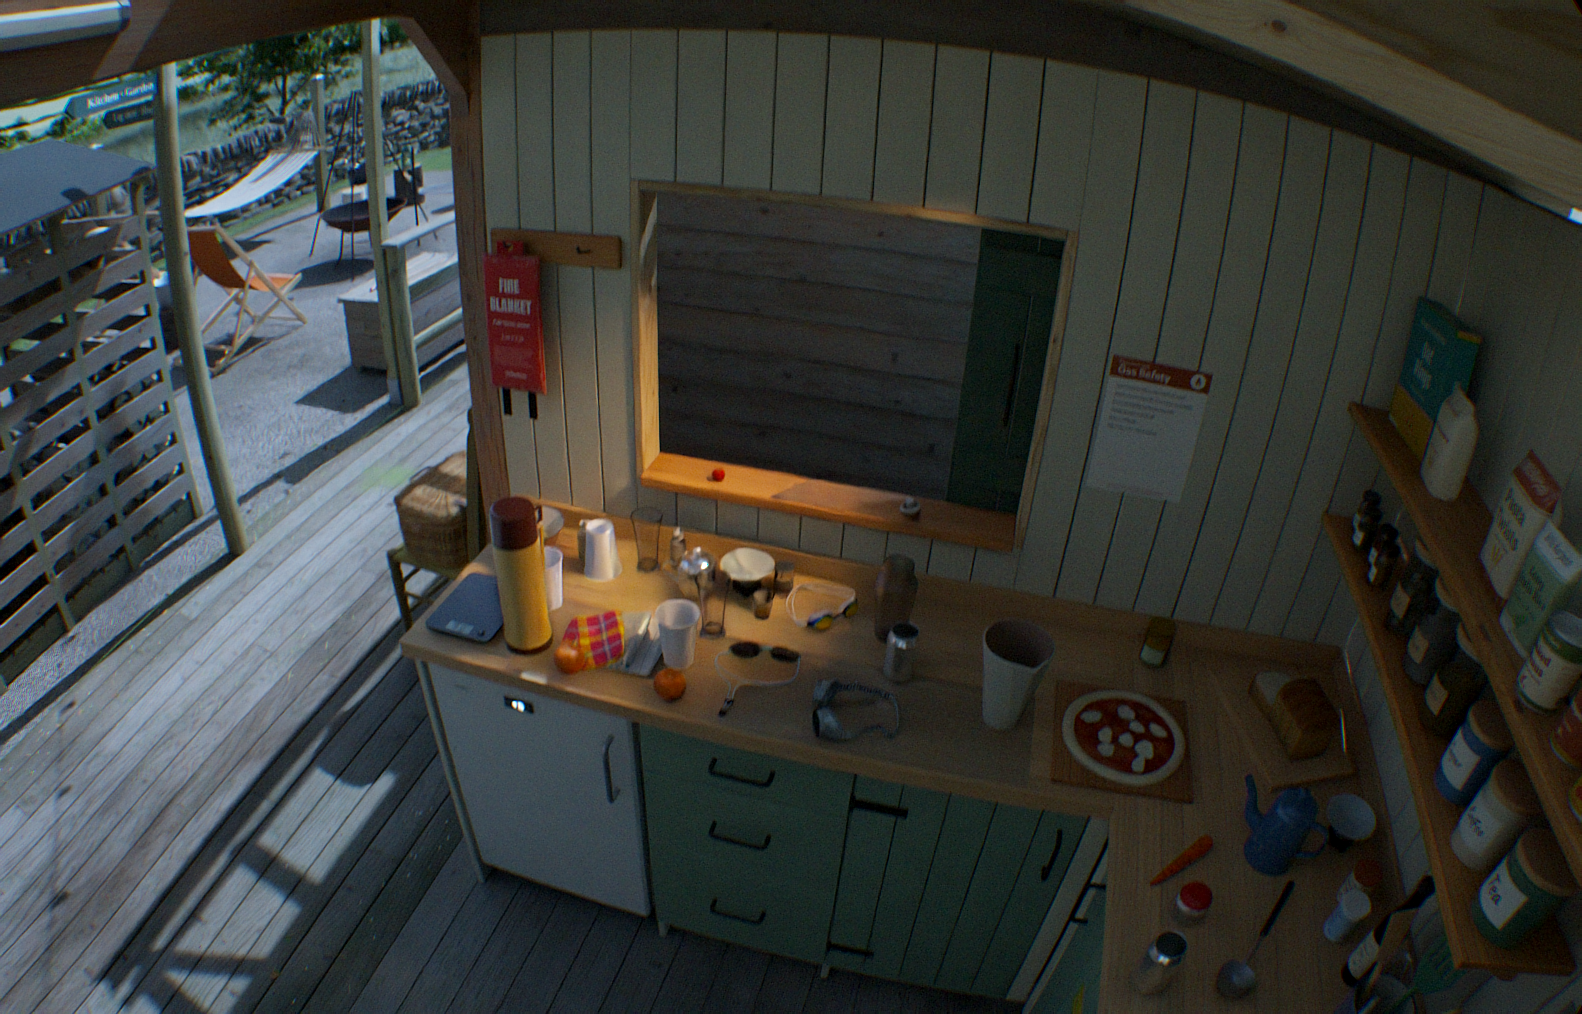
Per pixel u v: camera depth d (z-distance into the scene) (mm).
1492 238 1247
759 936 2092
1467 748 971
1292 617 1860
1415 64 765
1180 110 1439
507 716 1923
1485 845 866
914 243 2493
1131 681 1857
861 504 2055
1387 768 1469
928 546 2042
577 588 2077
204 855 2250
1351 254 1452
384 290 4567
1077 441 1821
